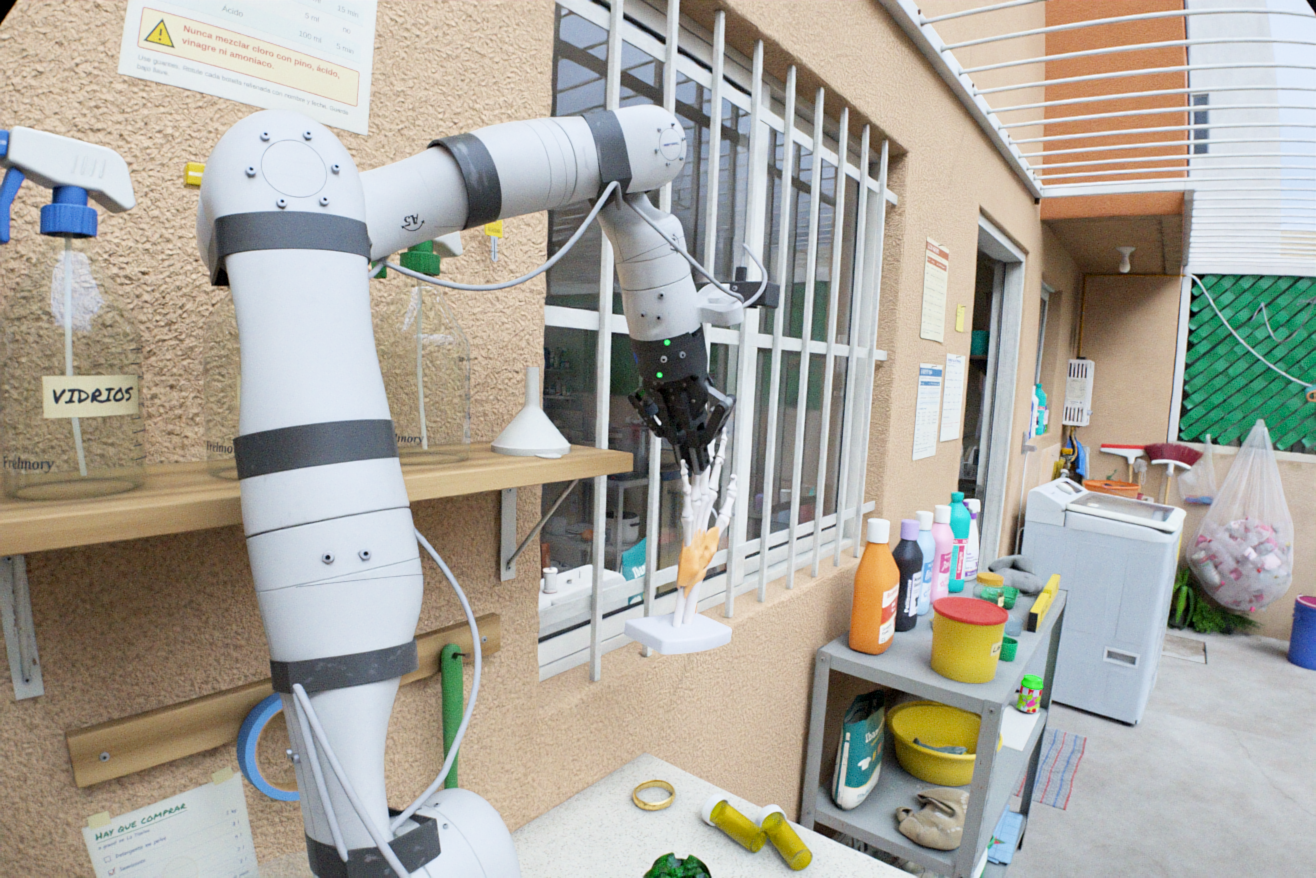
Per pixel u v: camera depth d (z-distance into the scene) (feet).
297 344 1.147
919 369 6.230
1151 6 8.778
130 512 1.182
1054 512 10.030
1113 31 9.174
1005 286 9.915
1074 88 9.639
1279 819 6.848
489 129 1.593
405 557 1.229
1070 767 8.384
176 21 1.543
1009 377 9.996
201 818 1.819
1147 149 9.111
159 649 1.712
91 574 1.567
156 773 1.717
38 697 1.476
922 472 6.641
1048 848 6.815
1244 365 12.970
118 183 1.276
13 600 1.410
